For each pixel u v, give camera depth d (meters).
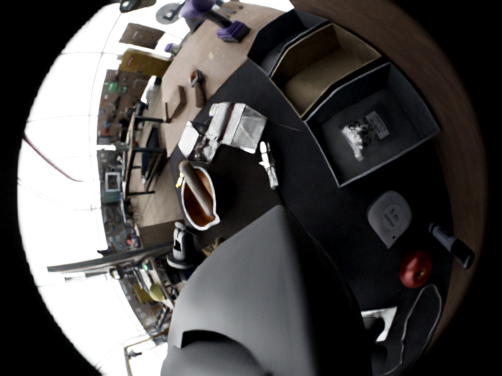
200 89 0.404
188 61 0.509
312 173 0.255
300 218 0.274
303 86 0.238
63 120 1.541
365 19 0.057
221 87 0.372
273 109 0.286
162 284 1.224
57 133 1.559
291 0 0.124
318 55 0.194
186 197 0.385
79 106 1.883
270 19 0.245
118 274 0.900
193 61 0.479
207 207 0.342
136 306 4.360
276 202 0.296
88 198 4.840
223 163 0.379
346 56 0.171
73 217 3.557
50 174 1.931
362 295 0.196
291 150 0.274
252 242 0.060
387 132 0.156
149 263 1.314
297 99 0.249
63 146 2.230
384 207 0.156
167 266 2.346
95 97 2.239
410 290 0.128
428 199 0.126
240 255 0.058
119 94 2.767
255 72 0.301
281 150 0.286
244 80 0.322
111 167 4.925
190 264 0.393
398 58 0.072
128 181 2.269
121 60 1.627
